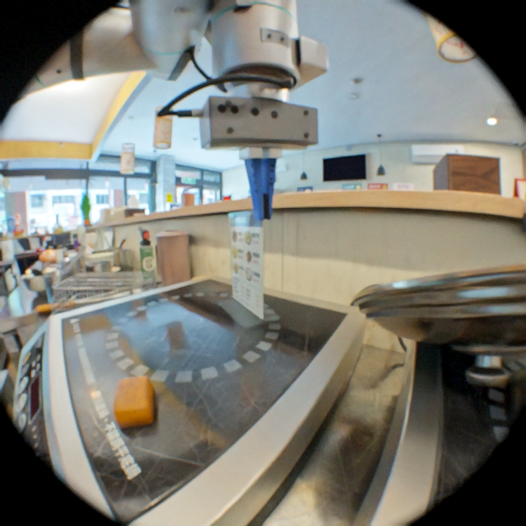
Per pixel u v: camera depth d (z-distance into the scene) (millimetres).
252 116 167
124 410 103
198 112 167
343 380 229
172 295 381
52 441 72
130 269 1111
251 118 167
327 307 329
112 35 129
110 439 90
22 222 2149
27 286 545
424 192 275
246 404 140
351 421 225
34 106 1223
